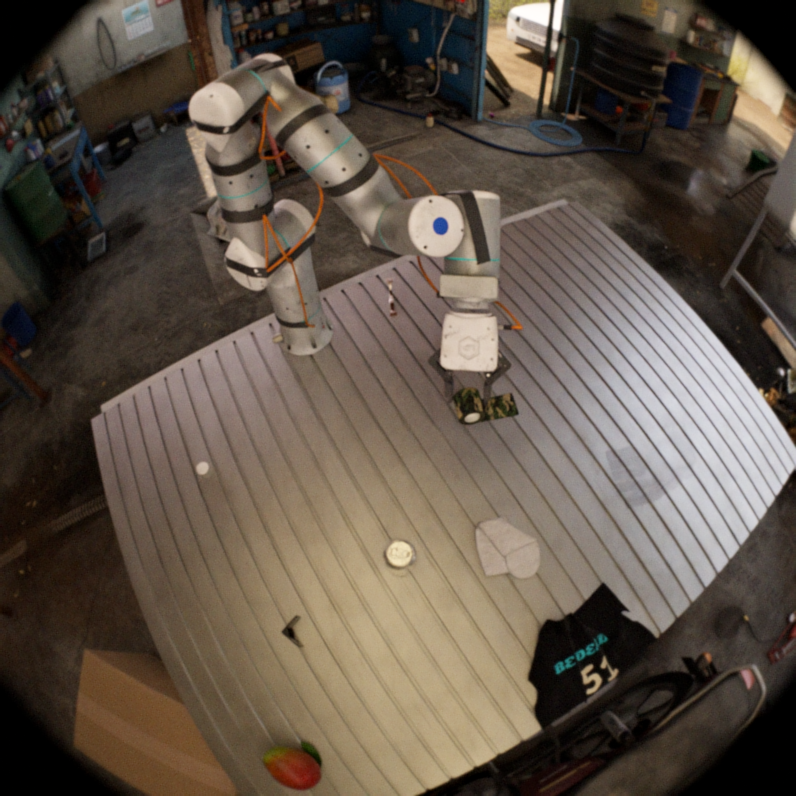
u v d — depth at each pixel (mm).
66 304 2694
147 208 3192
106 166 3781
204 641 868
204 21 1735
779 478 994
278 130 640
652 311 1319
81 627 1600
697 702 756
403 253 769
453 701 802
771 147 4318
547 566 950
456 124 3614
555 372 1206
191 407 1182
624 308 1319
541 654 824
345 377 1215
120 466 1093
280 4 3245
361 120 3693
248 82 568
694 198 3164
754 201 3145
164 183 3374
